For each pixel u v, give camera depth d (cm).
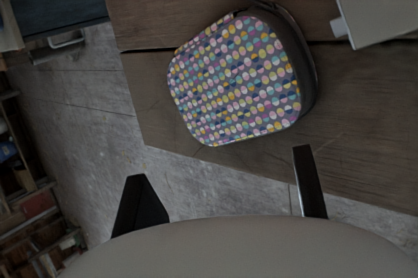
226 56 29.8
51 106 324.6
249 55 28.1
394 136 25.6
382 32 20.6
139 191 8.2
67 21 105.9
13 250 430.5
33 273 453.5
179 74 35.0
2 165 408.5
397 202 27.6
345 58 25.8
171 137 46.0
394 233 129.3
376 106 25.6
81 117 285.5
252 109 30.3
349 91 26.6
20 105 396.0
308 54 27.2
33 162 426.9
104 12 114.4
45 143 385.8
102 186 316.2
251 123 31.1
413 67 22.7
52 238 467.5
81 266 5.5
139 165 248.7
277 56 26.4
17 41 95.6
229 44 29.0
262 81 28.3
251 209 182.5
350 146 28.5
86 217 391.9
